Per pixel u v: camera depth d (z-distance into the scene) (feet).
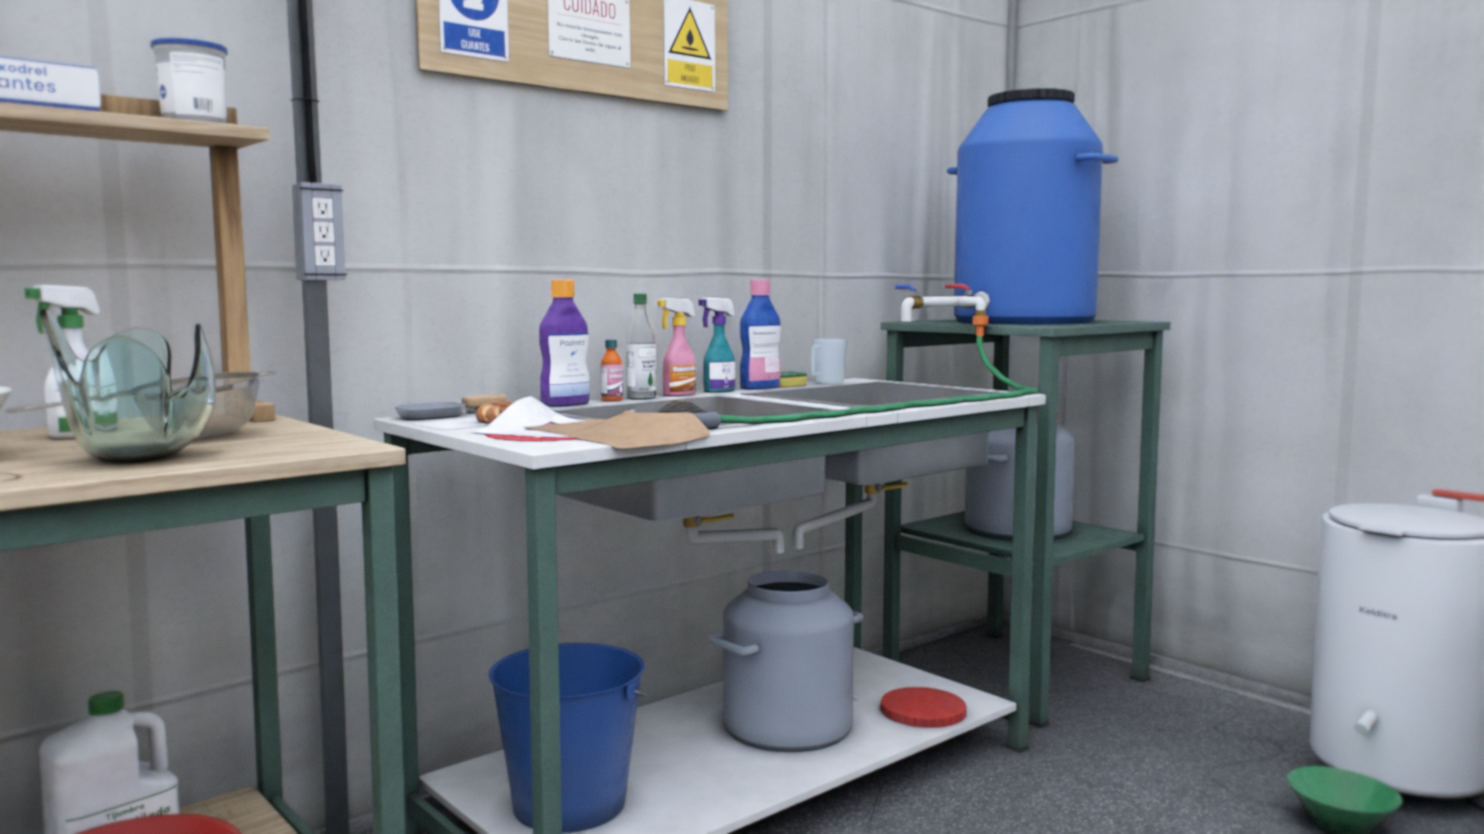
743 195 9.053
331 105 6.829
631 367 7.937
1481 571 7.297
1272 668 9.656
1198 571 10.094
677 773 7.263
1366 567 7.553
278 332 6.732
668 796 6.941
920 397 8.884
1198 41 9.729
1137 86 10.191
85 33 5.949
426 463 7.436
